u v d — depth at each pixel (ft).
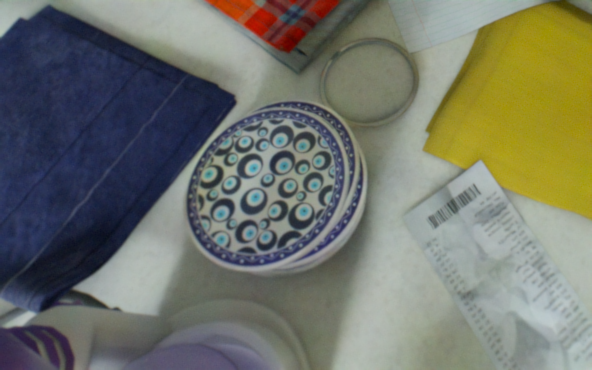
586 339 1.104
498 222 1.220
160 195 1.203
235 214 1.045
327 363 1.059
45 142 1.242
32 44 1.376
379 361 1.066
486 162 1.279
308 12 1.430
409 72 1.416
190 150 1.257
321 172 1.098
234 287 1.123
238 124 1.144
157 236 1.168
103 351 0.823
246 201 1.059
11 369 0.409
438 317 1.113
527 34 1.473
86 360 0.715
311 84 1.382
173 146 1.253
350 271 1.151
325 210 1.058
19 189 1.183
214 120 1.301
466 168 1.273
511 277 1.159
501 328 1.106
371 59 1.431
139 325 0.930
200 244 1.013
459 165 1.276
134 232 1.170
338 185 1.086
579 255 1.192
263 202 1.060
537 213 1.237
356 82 1.392
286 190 1.075
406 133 1.324
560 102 1.374
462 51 1.459
